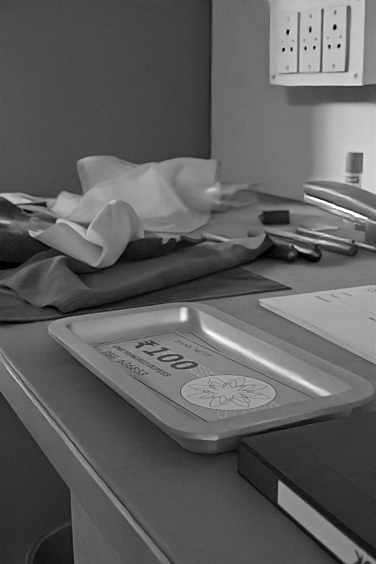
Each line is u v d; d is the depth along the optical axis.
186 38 1.297
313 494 0.278
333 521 0.265
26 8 1.175
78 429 0.372
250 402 0.388
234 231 0.886
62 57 1.216
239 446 0.323
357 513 0.264
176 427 0.332
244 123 1.256
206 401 0.390
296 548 0.273
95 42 1.233
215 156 1.355
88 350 0.428
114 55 1.251
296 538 0.279
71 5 1.203
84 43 1.226
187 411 0.377
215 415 0.373
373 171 0.985
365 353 0.466
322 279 0.663
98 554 0.396
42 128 1.228
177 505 0.303
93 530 0.399
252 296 0.609
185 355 0.457
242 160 1.275
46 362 0.463
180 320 0.515
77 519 0.424
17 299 0.594
